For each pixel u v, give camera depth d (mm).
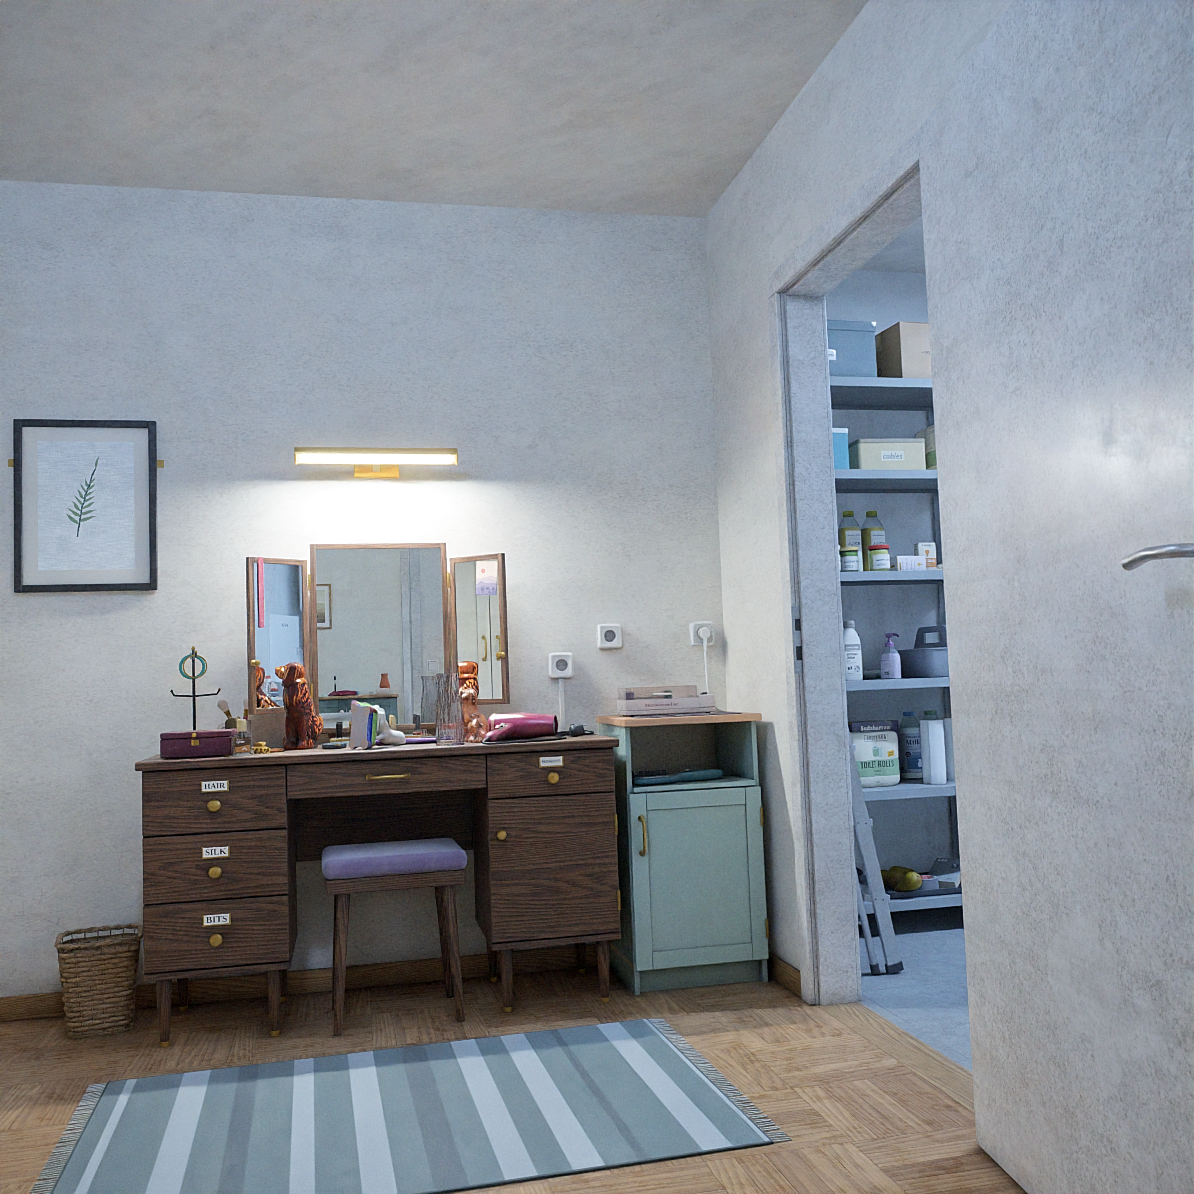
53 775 3314
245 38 2714
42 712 3320
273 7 2595
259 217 3561
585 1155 2161
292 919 3151
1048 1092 1845
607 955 3202
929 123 2215
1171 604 1458
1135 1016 1576
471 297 3688
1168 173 1434
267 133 3181
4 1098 2607
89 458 3386
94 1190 2089
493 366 3687
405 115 3109
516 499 3671
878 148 2625
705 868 3310
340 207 3618
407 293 3644
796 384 3207
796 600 3172
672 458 3795
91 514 3375
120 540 3387
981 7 2193
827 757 3144
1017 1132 1966
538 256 3747
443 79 2932
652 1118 2330
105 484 3390
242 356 3518
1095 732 1659
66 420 3371
